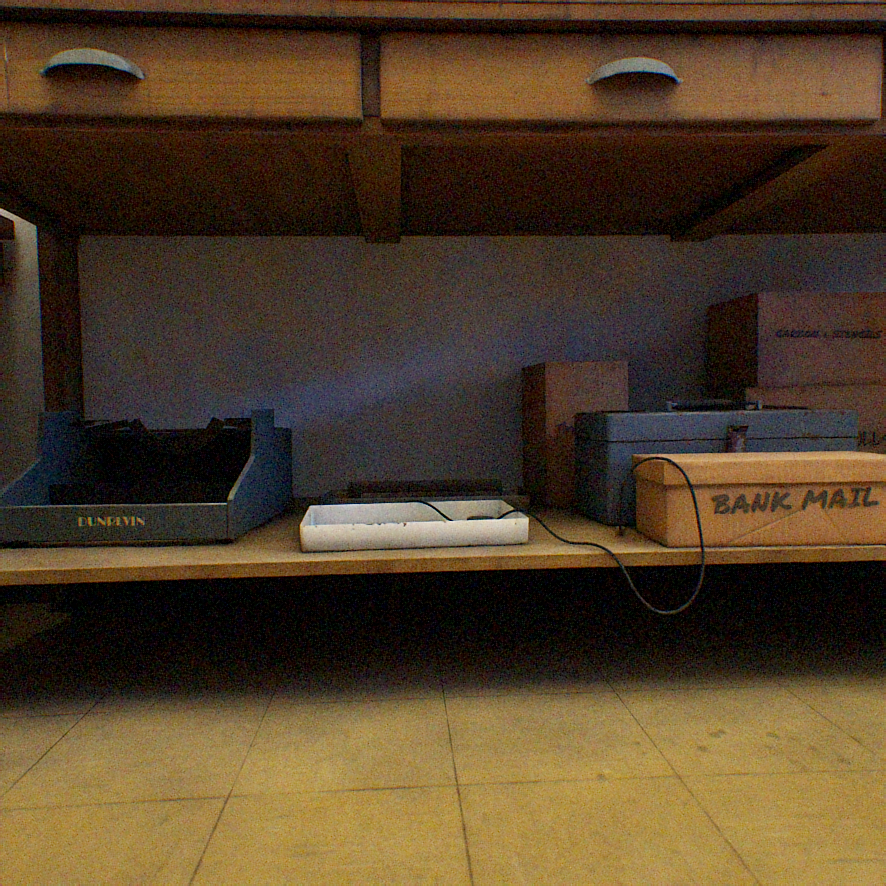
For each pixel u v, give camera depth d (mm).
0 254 1498
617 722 915
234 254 1539
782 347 1368
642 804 730
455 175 1152
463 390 1578
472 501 1187
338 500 1280
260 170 1116
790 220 1485
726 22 885
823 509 964
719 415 1144
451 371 1575
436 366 1573
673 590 1546
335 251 1551
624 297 1590
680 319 1600
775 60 908
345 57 878
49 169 1106
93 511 1024
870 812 716
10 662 1176
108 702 1006
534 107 894
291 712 959
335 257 1551
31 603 1531
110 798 760
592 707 960
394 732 895
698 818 706
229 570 910
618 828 690
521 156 1069
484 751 843
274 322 1549
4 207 1223
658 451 1135
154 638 1279
